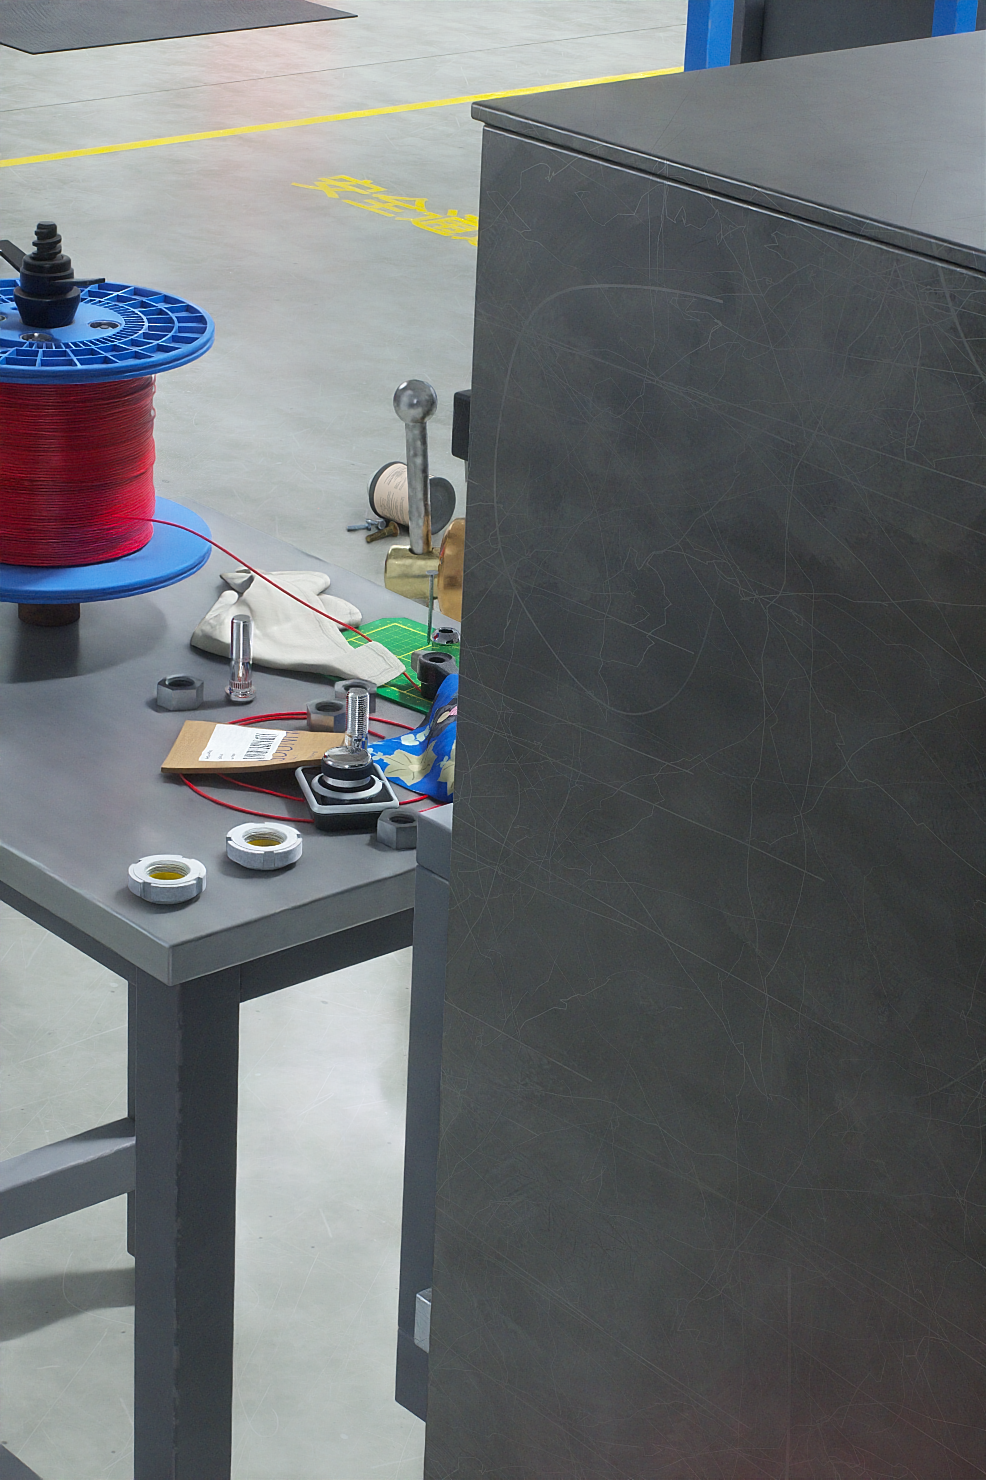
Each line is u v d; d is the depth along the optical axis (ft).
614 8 29.683
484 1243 5.273
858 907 4.464
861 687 4.369
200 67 26.641
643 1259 4.978
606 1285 5.060
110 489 8.319
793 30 19.339
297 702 8.196
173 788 7.691
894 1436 4.642
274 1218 10.664
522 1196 5.170
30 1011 11.877
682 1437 5.001
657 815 4.732
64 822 7.493
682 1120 4.839
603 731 4.781
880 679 4.340
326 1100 11.380
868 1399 4.666
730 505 4.480
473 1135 5.232
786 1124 4.669
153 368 8.102
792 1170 4.681
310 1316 10.153
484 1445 5.394
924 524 4.221
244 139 24.412
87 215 22.197
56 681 8.253
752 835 4.591
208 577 8.973
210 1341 7.555
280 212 22.493
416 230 22.209
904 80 4.956
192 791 7.680
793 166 4.416
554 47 27.981
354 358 19.439
